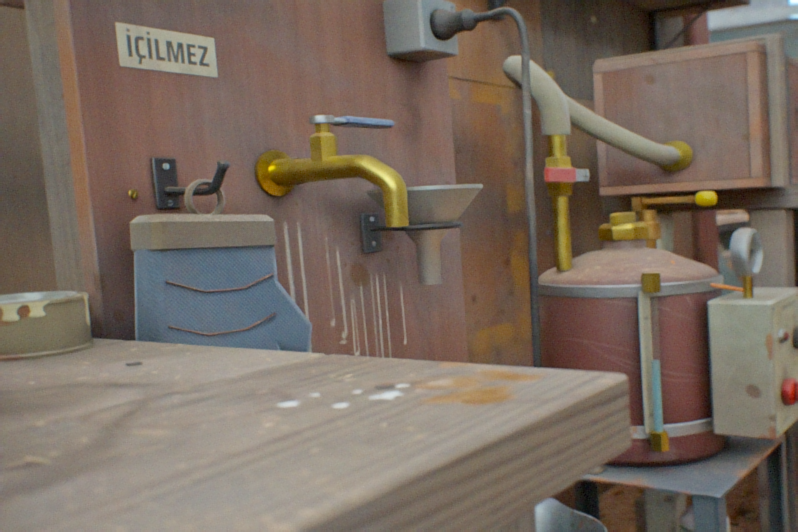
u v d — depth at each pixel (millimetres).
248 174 808
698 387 1156
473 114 1789
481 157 1813
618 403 422
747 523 2062
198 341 680
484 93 1823
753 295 1162
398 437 334
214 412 393
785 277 1523
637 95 1497
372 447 321
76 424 383
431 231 886
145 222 652
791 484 1228
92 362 555
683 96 1454
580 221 2185
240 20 801
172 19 739
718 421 1142
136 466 312
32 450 342
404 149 1001
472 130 1785
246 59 806
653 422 1136
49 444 350
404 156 1001
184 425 371
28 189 1014
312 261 876
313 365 502
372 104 954
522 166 1951
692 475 1121
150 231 650
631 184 1522
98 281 682
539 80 1194
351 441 331
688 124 1455
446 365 480
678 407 1147
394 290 984
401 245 995
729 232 6604
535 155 2000
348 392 422
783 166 1433
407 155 1005
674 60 1455
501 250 1876
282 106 844
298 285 860
